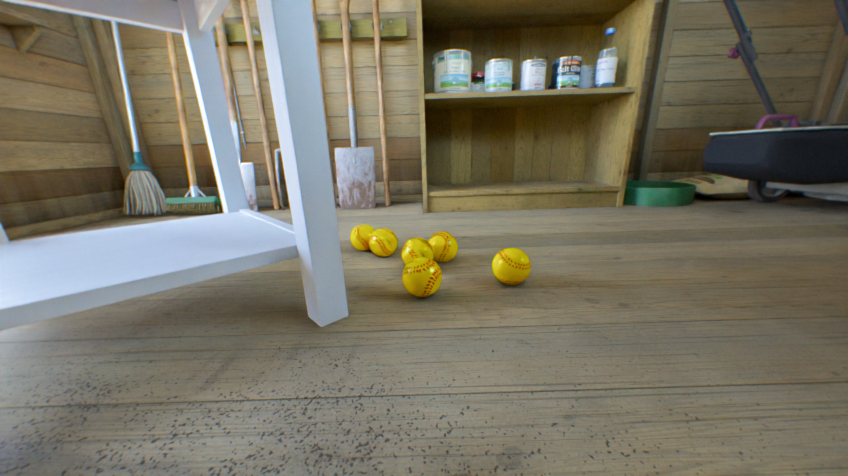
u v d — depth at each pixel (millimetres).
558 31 1408
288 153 409
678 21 1453
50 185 1260
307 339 442
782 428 281
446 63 1214
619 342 413
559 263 703
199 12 633
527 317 481
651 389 331
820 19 1455
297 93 384
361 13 1436
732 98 1555
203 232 567
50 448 285
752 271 625
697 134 1605
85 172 1391
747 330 430
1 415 325
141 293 355
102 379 374
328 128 1482
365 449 274
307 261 450
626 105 1250
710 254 728
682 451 263
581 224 1052
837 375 343
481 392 335
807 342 400
